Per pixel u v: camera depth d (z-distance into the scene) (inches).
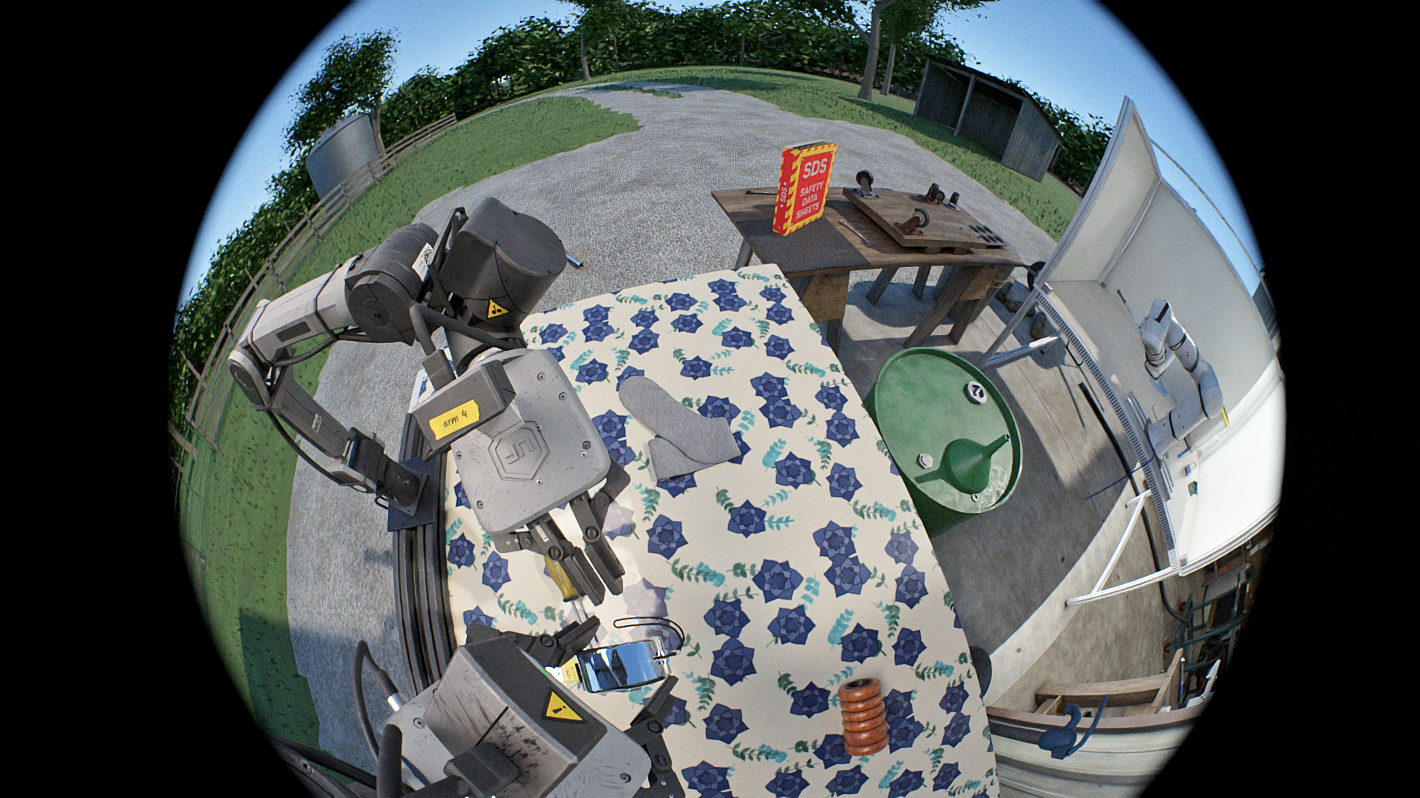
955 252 43.77
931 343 73.35
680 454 21.62
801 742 13.07
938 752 11.58
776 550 18.93
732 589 17.75
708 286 30.01
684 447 21.73
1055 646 36.63
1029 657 36.85
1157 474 21.98
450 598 15.73
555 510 19.50
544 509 7.45
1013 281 88.46
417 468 18.19
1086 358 33.51
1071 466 57.21
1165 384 33.54
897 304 79.66
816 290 43.82
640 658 7.16
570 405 8.03
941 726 12.62
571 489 7.68
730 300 29.11
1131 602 35.91
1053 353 77.20
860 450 22.28
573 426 7.95
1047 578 44.50
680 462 21.31
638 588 17.54
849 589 17.74
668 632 16.38
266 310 3.57
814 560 18.64
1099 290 46.95
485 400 4.84
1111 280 45.15
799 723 13.72
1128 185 20.07
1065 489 54.21
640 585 17.64
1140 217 27.07
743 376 24.98
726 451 21.52
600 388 24.12
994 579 45.87
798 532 19.49
